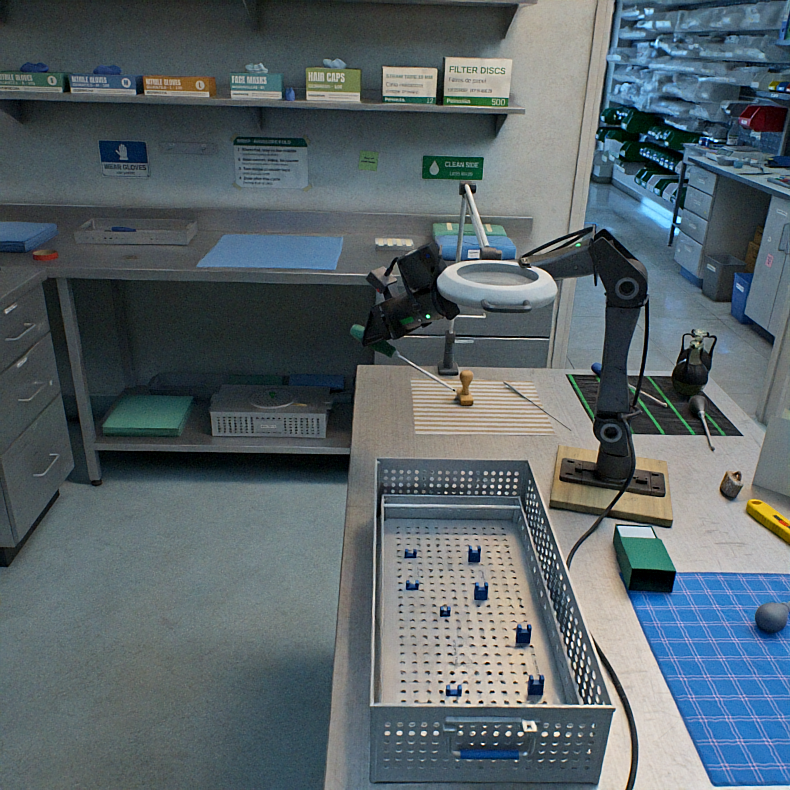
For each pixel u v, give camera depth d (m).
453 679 0.965
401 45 2.916
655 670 1.000
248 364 3.476
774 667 1.010
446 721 0.787
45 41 2.889
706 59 7.292
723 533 1.289
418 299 1.354
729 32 6.829
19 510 2.497
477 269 1.187
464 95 2.763
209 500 2.977
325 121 3.030
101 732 1.976
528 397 1.762
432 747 0.813
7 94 2.707
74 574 2.548
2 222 3.011
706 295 5.649
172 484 3.075
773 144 6.017
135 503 2.943
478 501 1.276
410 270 1.324
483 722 0.788
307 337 3.424
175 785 1.843
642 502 1.339
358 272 2.673
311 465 3.244
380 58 2.934
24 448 2.524
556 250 1.285
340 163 3.100
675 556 1.226
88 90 2.777
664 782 0.847
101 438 2.997
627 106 9.609
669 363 4.419
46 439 2.691
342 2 2.849
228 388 3.191
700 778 0.853
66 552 2.654
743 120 5.950
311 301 3.352
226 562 2.629
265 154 3.079
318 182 3.132
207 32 2.885
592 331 4.879
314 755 1.931
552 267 1.251
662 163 7.643
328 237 3.130
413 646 1.021
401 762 0.822
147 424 3.015
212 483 3.090
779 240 4.561
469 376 1.693
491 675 0.973
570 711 0.793
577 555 1.221
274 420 3.011
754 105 5.980
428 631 1.042
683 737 0.904
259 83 2.786
